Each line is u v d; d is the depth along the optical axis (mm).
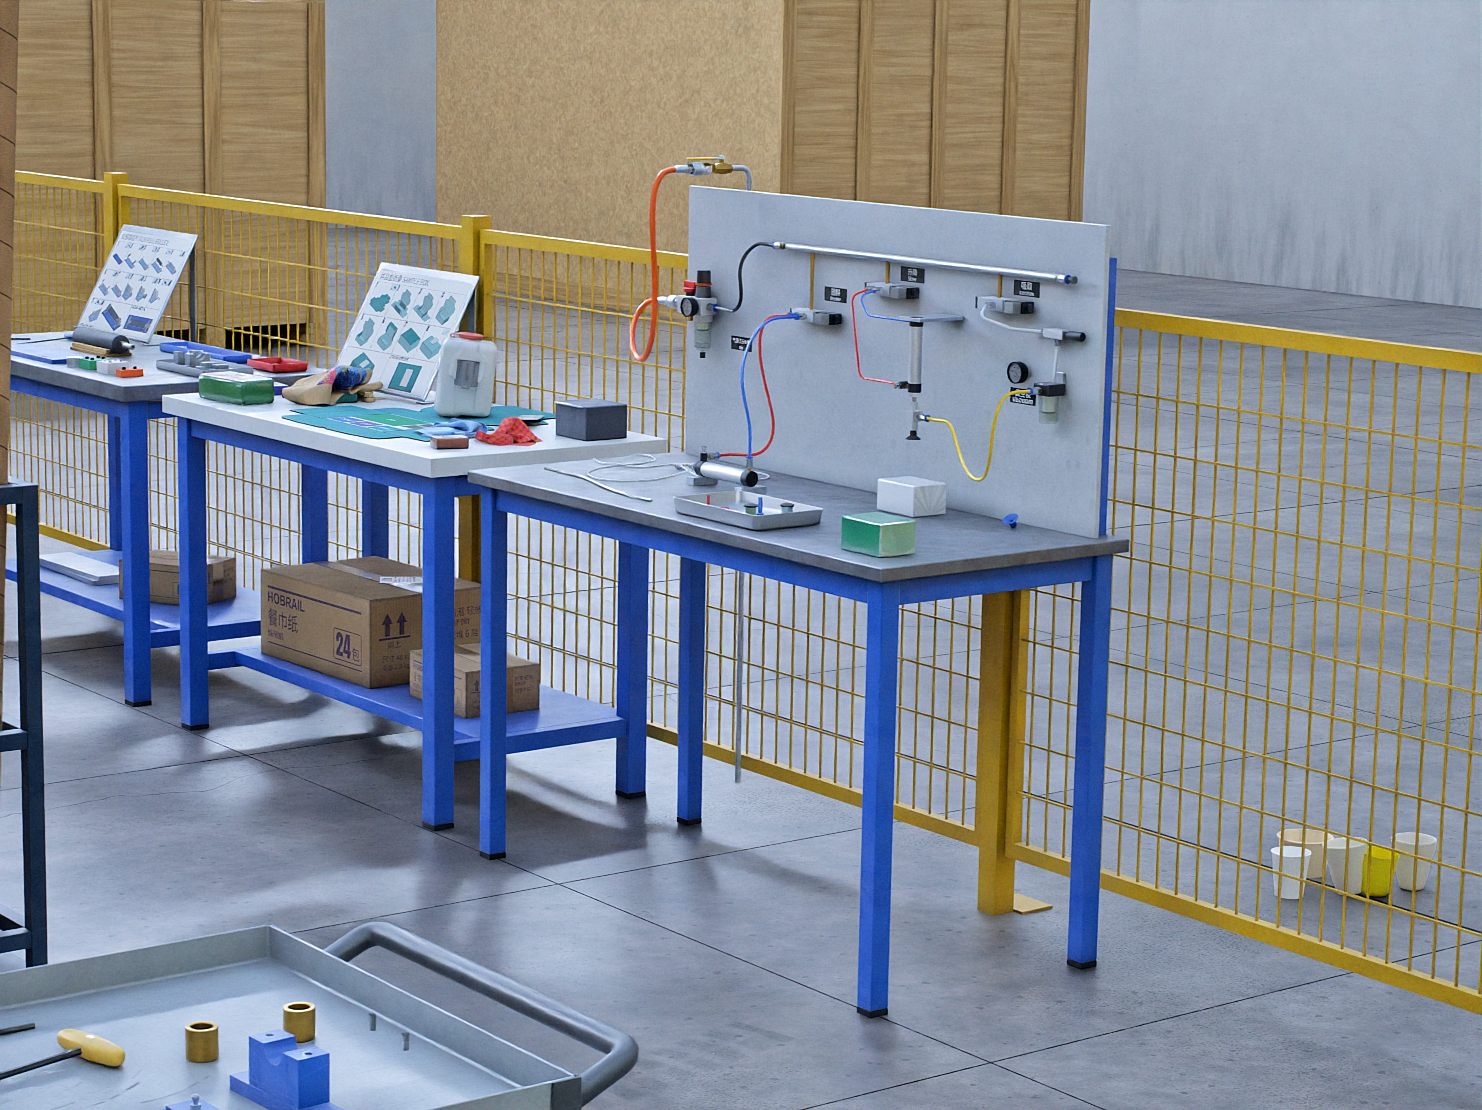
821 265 6161
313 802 6837
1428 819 6869
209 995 3010
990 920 6047
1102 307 5541
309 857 6400
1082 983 5666
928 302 5914
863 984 5453
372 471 6704
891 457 6043
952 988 5623
